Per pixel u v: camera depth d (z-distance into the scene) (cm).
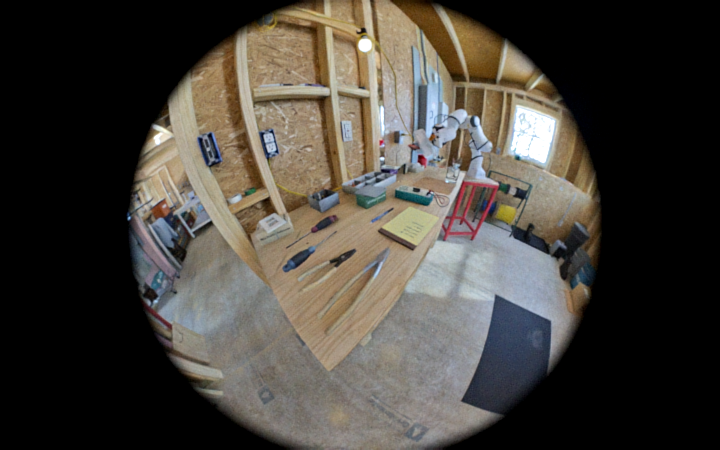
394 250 35.2
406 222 43.5
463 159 253.6
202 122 21.2
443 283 108.4
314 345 18.0
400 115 84.1
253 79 26.1
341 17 24.3
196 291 95.1
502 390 27.3
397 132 90.5
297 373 57.6
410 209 50.0
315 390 49.8
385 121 79.9
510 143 160.7
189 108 12.9
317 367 62.7
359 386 53.4
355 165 88.4
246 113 28.5
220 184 36.0
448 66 127.4
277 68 29.4
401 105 84.6
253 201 44.4
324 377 57.6
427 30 55.3
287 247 38.1
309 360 66.1
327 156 69.7
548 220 108.6
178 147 15.8
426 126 107.0
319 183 73.2
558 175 110.7
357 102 66.5
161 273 70.9
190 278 108.6
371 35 37.3
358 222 46.6
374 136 80.0
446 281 109.5
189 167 21.4
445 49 83.7
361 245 37.5
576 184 76.1
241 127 33.5
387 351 71.3
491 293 90.1
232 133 32.0
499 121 157.3
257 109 34.4
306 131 54.6
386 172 85.3
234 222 40.2
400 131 89.1
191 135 17.8
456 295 97.0
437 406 36.0
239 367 50.1
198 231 217.4
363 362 66.3
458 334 71.8
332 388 51.9
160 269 66.9
